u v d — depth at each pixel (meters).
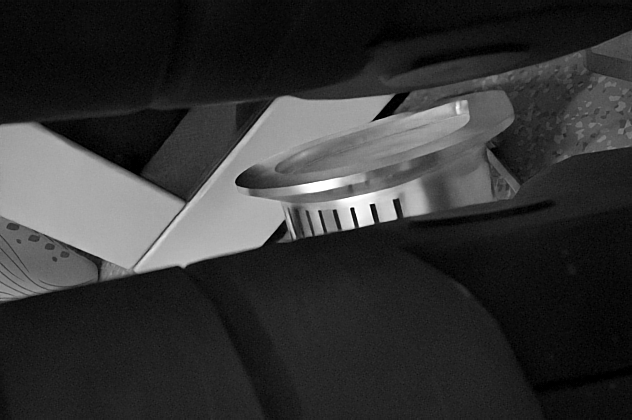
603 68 0.207
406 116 0.263
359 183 0.184
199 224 0.310
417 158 0.182
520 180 0.259
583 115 0.251
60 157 0.267
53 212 0.280
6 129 0.253
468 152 0.194
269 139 0.298
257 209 0.318
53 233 0.286
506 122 0.200
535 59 0.053
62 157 0.268
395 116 0.272
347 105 0.303
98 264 0.488
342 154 0.252
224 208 0.310
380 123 0.264
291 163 0.247
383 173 0.182
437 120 0.266
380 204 0.197
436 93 0.313
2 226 0.430
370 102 0.306
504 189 0.262
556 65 0.271
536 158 0.258
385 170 0.182
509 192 0.260
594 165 0.082
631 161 0.077
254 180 0.217
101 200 0.285
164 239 0.308
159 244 0.309
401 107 0.326
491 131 0.193
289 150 0.261
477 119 0.213
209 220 0.311
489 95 0.257
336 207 0.203
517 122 0.272
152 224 0.301
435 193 0.196
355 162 0.229
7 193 0.268
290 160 0.246
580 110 0.253
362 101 0.304
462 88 0.303
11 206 0.272
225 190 0.305
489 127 0.195
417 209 0.197
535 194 0.087
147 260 0.312
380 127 0.262
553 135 0.257
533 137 0.263
